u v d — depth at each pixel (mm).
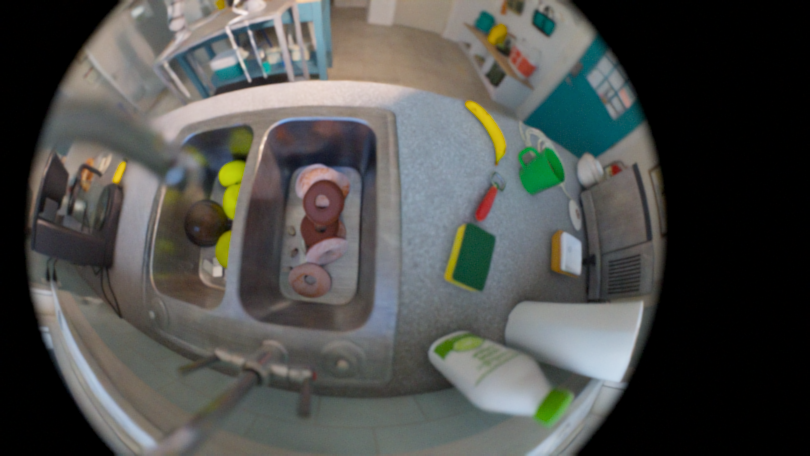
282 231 471
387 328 270
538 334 180
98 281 267
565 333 127
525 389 83
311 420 181
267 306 345
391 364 257
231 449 86
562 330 135
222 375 243
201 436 58
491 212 310
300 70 1284
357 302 392
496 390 106
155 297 271
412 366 258
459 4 1142
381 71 1560
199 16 900
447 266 288
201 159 425
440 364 214
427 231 303
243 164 453
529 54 857
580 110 582
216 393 187
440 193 316
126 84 941
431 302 280
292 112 349
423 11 1521
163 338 255
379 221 303
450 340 241
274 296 402
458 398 209
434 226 304
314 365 258
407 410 204
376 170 331
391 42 1725
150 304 267
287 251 466
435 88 1525
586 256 287
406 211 309
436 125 348
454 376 173
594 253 248
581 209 318
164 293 284
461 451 88
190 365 149
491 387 113
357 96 361
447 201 313
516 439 65
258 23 748
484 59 1586
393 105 357
